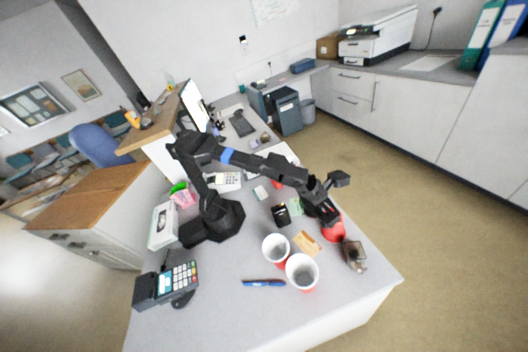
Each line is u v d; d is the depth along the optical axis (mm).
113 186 1245
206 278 592
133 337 528
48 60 3229
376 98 1573
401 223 1182
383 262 475
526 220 994
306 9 2021
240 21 1923
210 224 676
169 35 1833
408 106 1331
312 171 1797
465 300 845
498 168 992
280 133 2536
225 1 1798
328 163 1811
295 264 474
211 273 600
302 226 624
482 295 840
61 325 1394
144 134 879
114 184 1265
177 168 979
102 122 4019
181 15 1770
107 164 2625
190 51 1958
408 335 820
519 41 801
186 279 522
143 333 527
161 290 499
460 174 1186
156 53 1889
